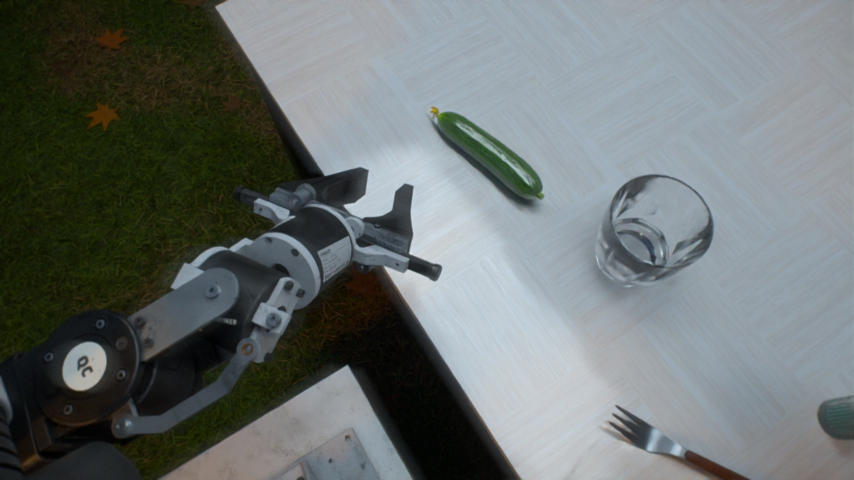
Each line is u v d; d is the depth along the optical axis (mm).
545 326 610
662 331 607
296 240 387
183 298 333
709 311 615
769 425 572
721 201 662
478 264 636
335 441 831
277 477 814
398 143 693
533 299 621
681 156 685
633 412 577
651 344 602
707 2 771
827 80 724
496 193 668
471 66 734
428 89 722
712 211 658
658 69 731
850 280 627
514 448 565
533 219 655
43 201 1496
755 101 713
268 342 359
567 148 689
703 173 676
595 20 761
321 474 815
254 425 850
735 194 666
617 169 679
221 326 338
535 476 555
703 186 670
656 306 617
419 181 674
